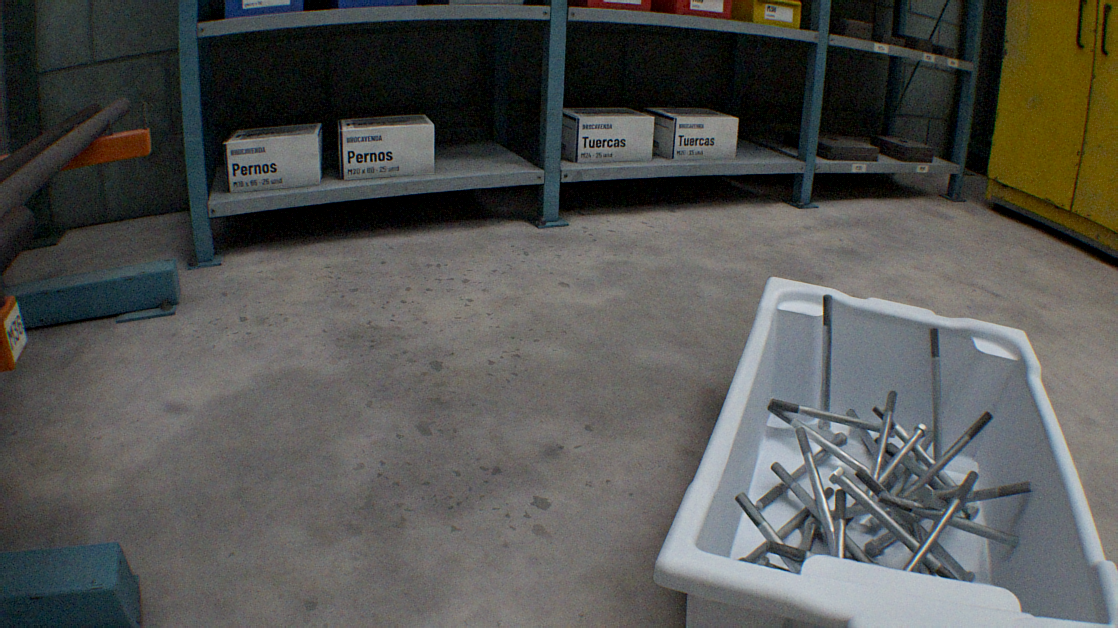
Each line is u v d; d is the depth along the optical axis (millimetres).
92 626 450
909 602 377
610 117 1522
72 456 690
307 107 1606
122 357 913
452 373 930
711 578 403
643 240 1452
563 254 1356
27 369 855
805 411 790
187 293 1130
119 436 739
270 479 702
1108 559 573
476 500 699
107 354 917
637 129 1556
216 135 1539
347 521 655
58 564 453
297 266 1257
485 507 690
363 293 1155
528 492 715
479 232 1457
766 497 693
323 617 540
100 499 632
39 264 1246
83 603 439
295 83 1570
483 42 1715
